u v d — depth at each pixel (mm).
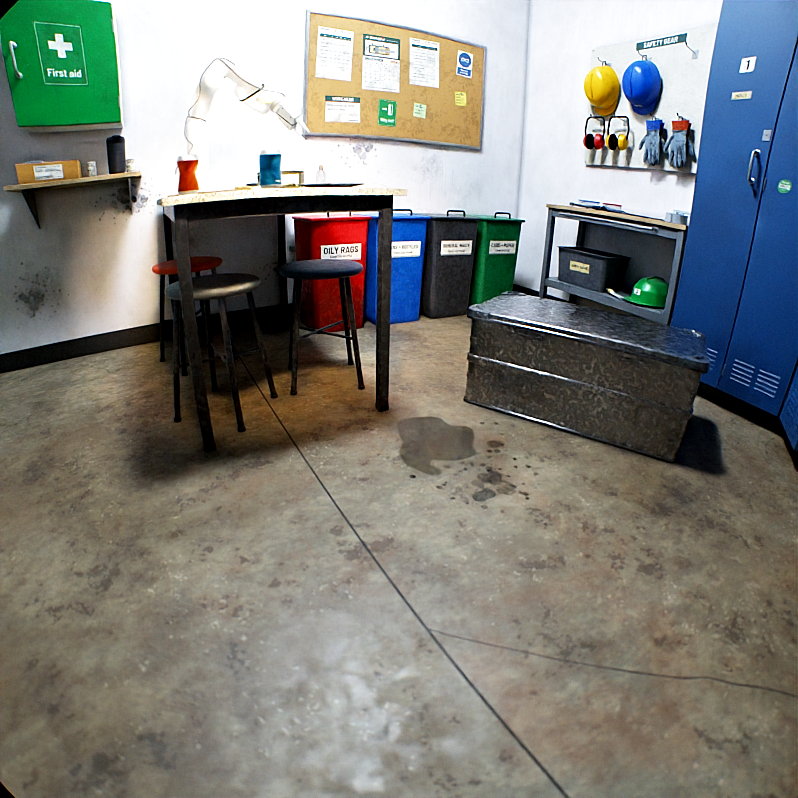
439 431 1489
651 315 2048
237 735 578
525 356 1502
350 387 1778
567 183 2677
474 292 2851
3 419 1408
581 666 717
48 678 600
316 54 2010
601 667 711
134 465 1224
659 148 2006
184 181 1070
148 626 742
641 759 545
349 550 989
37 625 688
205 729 578
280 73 1983
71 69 1401
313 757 561
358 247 2268
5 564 807
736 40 1267
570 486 1229
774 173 1293
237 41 1802
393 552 990
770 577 867
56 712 553
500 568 951
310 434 1443
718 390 1750
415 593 884
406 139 2475
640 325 1499
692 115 1824
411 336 2383
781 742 544
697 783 505
